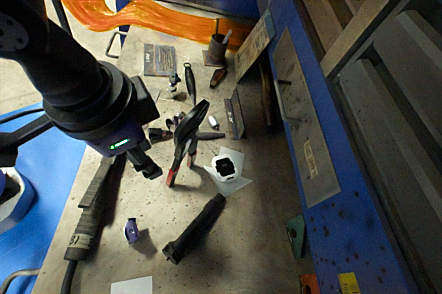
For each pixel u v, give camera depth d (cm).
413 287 23.4
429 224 23.5
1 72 161.2
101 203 44.8
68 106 16.2
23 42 11.5
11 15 10.6
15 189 44.5
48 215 47.5
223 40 74.7
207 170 56.9
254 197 56.6
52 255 40.8
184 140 38.1
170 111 64.7
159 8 91.8
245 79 80.5
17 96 154.2
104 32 210.0
